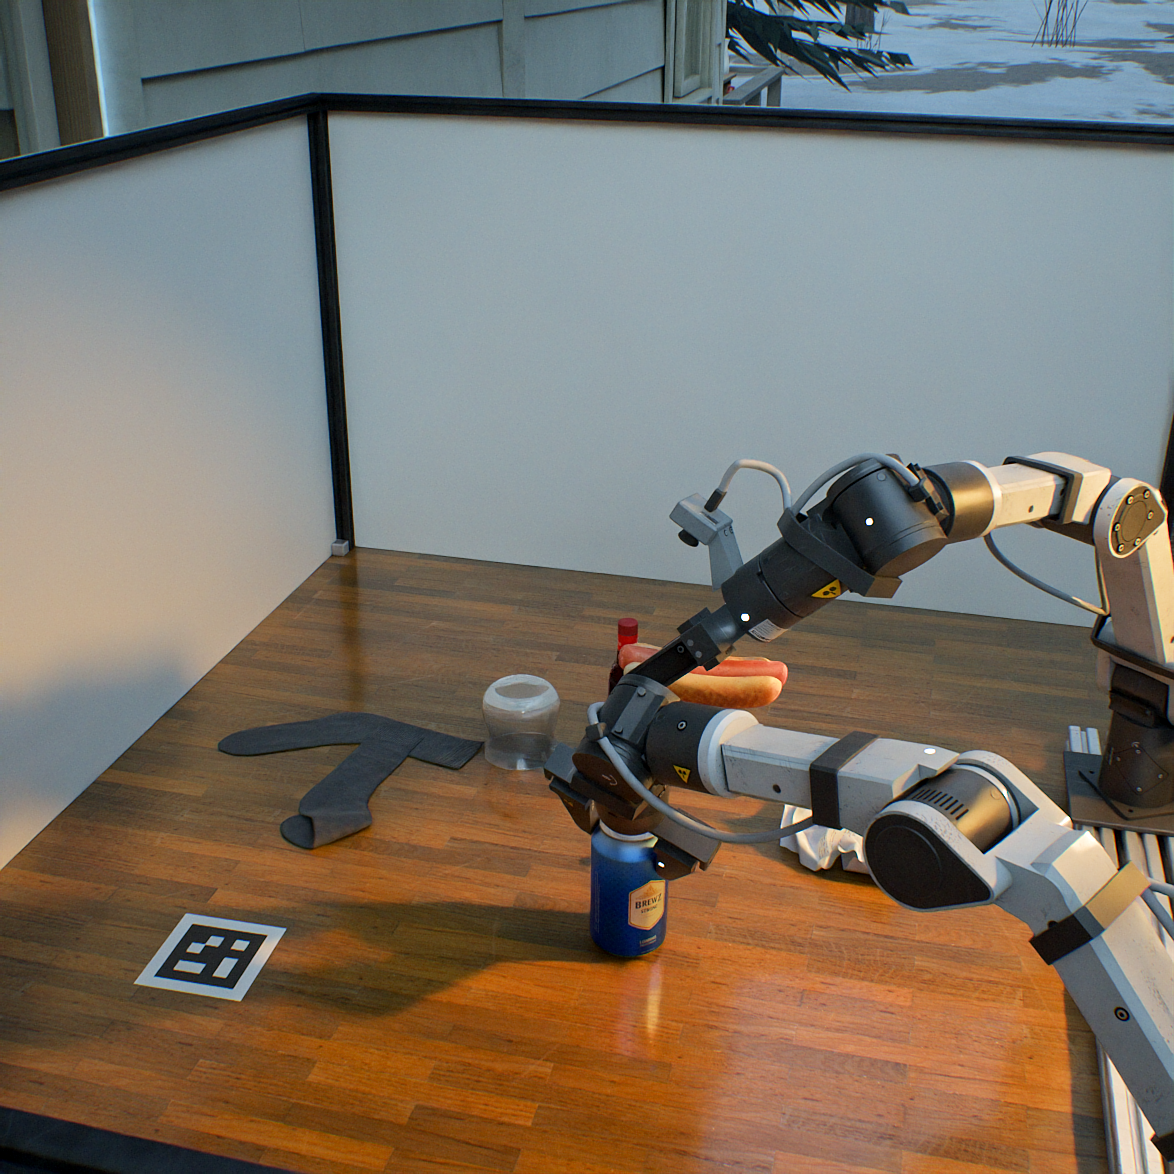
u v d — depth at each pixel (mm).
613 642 1737
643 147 1679
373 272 1829
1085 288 1621
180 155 1468
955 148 1594
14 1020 1117
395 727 1540
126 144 1334
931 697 1616
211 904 1257
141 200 1406
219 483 1632
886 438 1751
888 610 1827
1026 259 1624
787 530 987
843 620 1799
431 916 1245
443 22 2530
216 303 1578
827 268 1684
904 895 791
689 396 1792
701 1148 1006
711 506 1024
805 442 1779
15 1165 218
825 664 1688
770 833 917
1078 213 1590
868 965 1190
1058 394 1677
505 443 1882
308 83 2038
